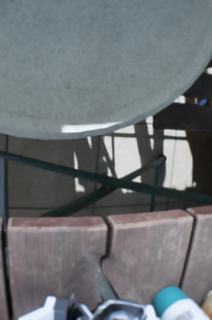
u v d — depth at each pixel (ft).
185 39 0.902
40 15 0.909
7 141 2.806
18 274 0.506
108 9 0.956
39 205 2.941
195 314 0.474
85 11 0.946
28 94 0.815
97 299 0.394
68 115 0.791
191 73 0.837
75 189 3.024
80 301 0.436
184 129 1.558
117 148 3.099
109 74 0.907
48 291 0.525
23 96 0.803
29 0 0.893
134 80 0.885
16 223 0.521
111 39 0.938
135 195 3.214
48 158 2.919
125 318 0.389
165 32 0.941
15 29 0.870
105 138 3.053
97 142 3.040
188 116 1.556
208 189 3.496
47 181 2.939
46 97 0.827
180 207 3.404
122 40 0.940
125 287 0.433
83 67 0.904
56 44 0.903
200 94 1.565
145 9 0.955
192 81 0.844
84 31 0.933
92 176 1.832
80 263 0.525
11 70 0.838
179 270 0.605
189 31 0.903
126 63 0.923
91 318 0.374
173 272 0.601
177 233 0.589
